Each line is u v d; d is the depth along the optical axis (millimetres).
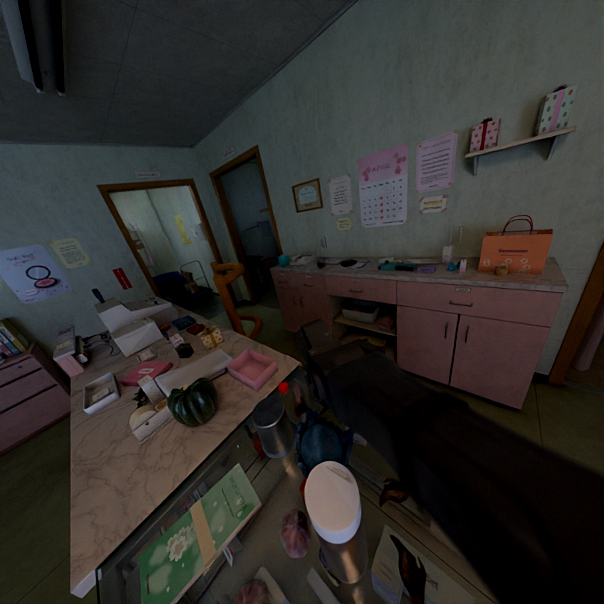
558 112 901
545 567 59
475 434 99
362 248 1876
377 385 156
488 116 1091
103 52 1211
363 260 1804
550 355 1345
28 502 1410
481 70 1043
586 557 57
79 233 2209
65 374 2223
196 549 374
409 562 313
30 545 1191
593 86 876
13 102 1424
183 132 2421
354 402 164
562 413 1238
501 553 70
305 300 2072
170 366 913
